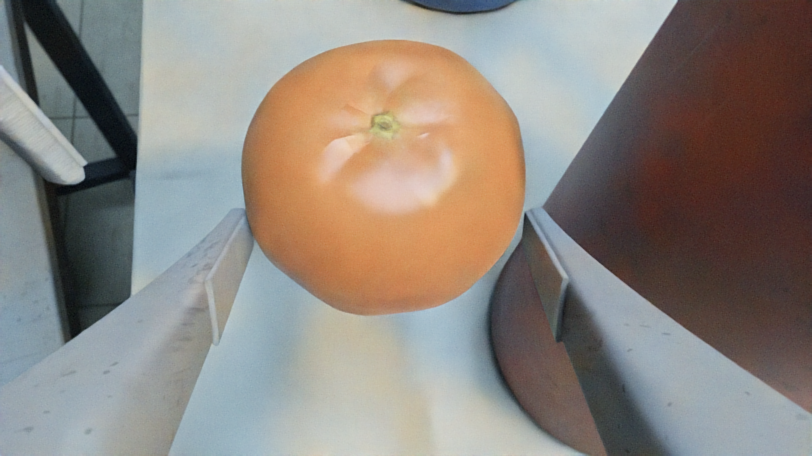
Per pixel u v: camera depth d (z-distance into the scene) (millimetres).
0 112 96
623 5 355
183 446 257
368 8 339
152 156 299
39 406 84
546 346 213
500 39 340
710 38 109
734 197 109
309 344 275
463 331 283
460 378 276
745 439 80
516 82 331
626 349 100
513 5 348
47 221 457
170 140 303
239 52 323
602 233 156
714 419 84
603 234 156
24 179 456
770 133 97
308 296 283
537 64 336
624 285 120
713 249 118
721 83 106
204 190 296
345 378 272
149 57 317
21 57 514
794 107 92
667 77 124
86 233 1057
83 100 791
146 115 306
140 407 90
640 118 135
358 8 339
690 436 81
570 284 124
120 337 100
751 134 101
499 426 270
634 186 138
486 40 339
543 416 253
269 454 259
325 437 263
